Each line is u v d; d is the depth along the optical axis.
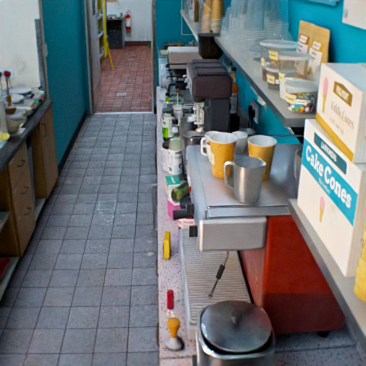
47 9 4.374
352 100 0.817
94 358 2.567
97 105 7.196
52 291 3.106
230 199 1.291
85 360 2.551
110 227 3.897
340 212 0.880
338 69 0.945
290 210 1.145
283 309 1.309
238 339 1.073
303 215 1.085
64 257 3.481
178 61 3.302
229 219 1.201
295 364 1.296
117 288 3.152
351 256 0.847
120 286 3.173
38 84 4.278
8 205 3.109
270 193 1.326
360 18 1.295
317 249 0.951
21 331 2.743
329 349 1.347
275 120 2.397
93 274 3.293
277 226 1.212
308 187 1.055
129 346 2.659
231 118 2.936
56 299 3.031
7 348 2.609
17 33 4.101
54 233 3.795
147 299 3.051
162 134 3.102
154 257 3.500
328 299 1.308
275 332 1.337
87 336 2.725
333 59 1.576
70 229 3.858
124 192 4.505
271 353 1.067
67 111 5.377
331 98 0.937
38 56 4.186
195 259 1.621
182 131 2.658
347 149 0.844
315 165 1.006
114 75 9.392
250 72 1.943
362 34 1.339
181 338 1.375
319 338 1.389
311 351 1.341
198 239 1.224
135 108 7.174
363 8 1.272
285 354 1.332
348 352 1.333
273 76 1.609
